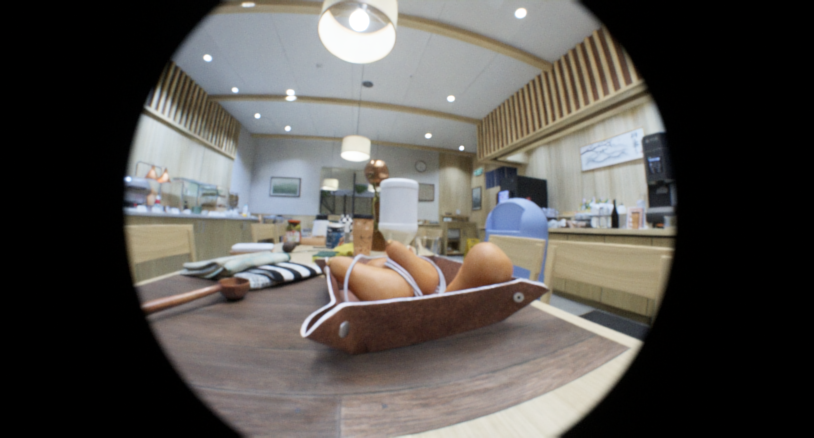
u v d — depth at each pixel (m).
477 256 0.255
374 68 2.581
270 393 0.119
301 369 0.153
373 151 5.525
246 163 4.500
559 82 2.066
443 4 1.592
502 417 0.108
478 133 3.961
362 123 4.264
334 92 3.130
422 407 0.121
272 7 1.471
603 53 1.484
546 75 2.271
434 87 2.969
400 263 0.317
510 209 1.383
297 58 2.308
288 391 0.125
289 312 0.263
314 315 0.147
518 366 0.160
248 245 0.585
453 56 2.293
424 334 0.208
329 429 0.098
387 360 0.178
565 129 2.303
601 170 2.398
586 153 2.609
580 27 1.537
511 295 0.246
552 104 2.233
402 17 1.716
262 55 2.171
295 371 0.149
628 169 2.026
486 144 3.717
